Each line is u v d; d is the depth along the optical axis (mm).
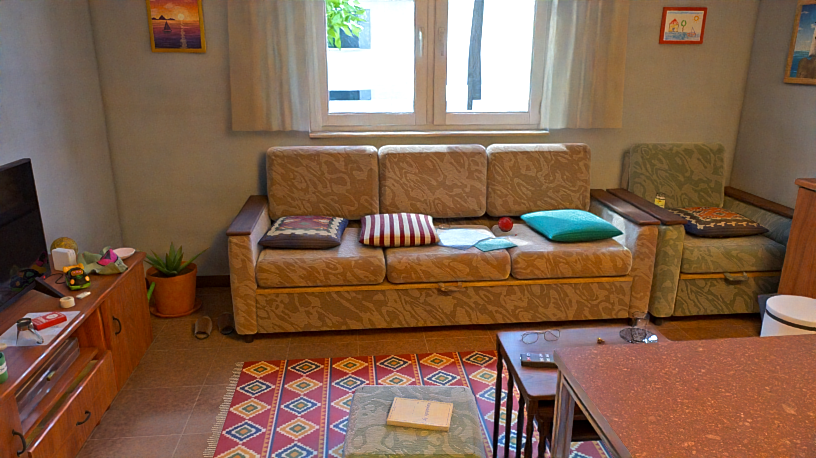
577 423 1580
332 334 2960
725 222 3048
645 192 3432
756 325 3082
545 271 2873
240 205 3418
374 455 1534
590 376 1243
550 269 2871
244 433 2185
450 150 3289
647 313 3216
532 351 1734
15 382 1562
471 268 2827
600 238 2988
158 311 3186
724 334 2982
